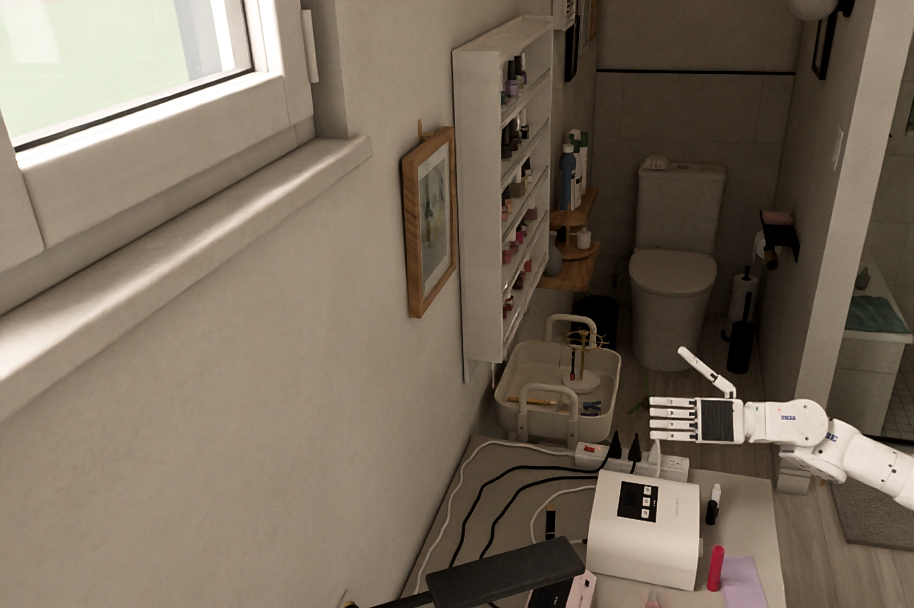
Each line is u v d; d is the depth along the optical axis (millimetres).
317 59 904
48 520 526
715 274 3172
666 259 3309
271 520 842
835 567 2301
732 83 3264
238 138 745
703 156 3437
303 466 907
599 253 3797
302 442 898
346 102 923
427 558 1394
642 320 3245
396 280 1156
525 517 1492
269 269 784
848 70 2133
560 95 2498
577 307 3426
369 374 1086
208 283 682
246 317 750
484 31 1504
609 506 1376
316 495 951
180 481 670
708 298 3171
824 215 2261
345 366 1000
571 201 2424
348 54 915
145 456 620
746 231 3536
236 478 762
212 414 709
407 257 1180
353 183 966
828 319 2297
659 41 3278
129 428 598
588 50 3074
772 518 1466
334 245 930
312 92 925
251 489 793
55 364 492
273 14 790
